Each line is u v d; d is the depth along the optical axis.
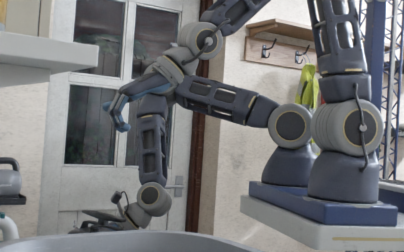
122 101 0.971
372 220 1.030
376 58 1.261
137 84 0.979
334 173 1.043
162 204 1.257
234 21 1.035
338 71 1.064
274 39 2.705
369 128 1.054
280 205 1.206
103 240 0.694
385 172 1.541
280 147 1.326
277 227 1.164
